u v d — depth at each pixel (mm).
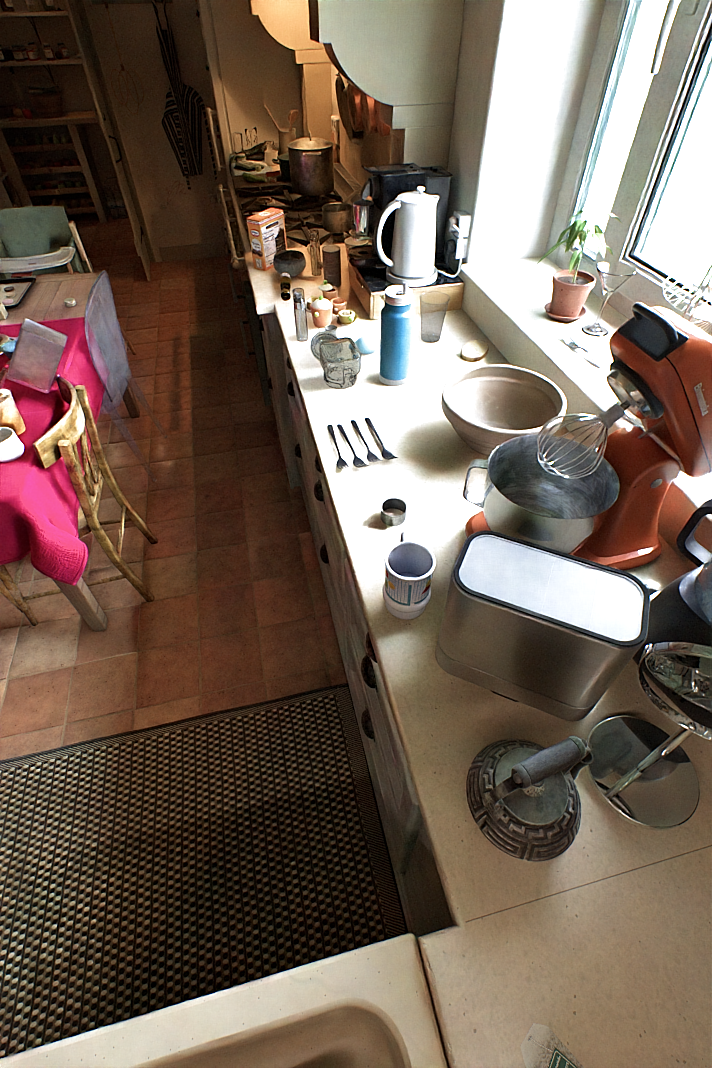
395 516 1052
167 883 1394
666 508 1014
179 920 1339
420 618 918
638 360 718
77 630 1952
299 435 1908
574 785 657
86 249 4771
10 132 4816
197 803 1530
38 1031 1199
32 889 1388
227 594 2058
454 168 1706
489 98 1431
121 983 1256
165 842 1461
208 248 4546
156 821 1498
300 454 1978
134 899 1371
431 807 708
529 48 1368
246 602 2031
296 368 1517
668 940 607
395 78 1543
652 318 685
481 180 1572
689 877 650
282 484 2506
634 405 767
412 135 1657
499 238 1711
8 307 2153
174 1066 612
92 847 1454
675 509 991
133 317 3786
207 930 1324
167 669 1836
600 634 633
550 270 1700
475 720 790
